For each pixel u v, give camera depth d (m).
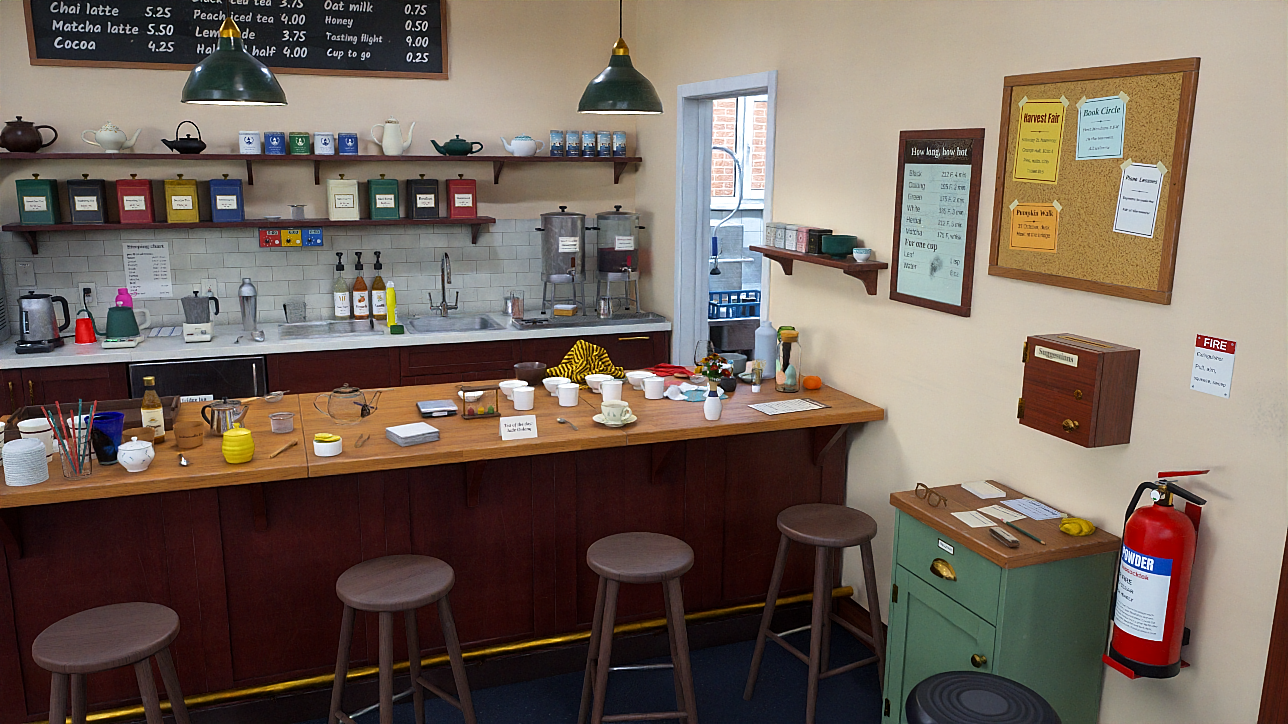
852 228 3.551
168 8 4.620
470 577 3.237
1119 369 2.387
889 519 3.453
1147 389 2.388
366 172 5.087
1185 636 2.313
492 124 5.264
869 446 3.541
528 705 3.225
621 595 3.451
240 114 4.826
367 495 3.054
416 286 5.283
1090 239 2.512
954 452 3.093
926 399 3.210
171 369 4.380
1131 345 2.424
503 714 3.172
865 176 3.453
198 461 2.760
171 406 3.136
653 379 3.494
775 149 4.048
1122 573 2.290
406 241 5.218
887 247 3.357
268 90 2.931
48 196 4.446
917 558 2.714
